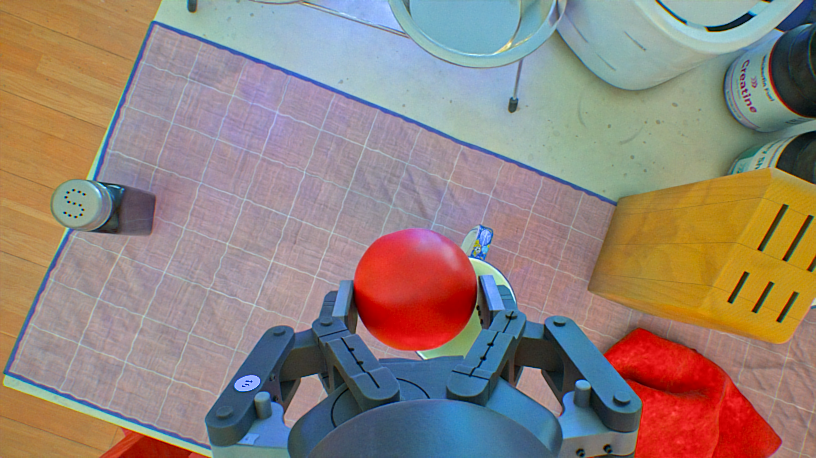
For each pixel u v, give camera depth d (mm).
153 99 522
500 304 223
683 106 572
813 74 468
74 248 509
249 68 532
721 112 576
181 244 518
